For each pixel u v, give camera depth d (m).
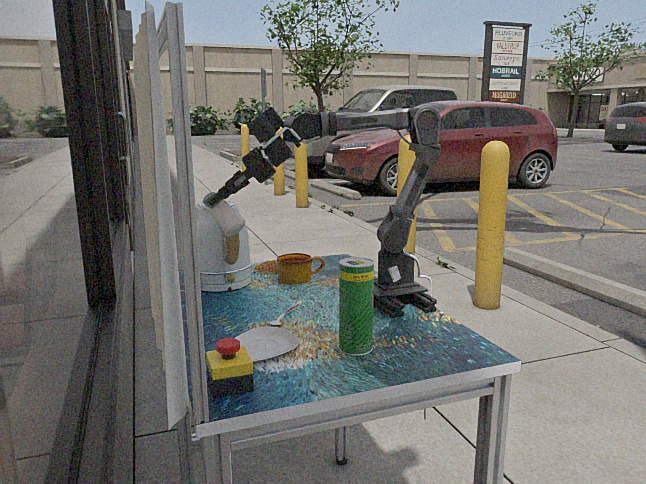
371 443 2.009
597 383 2.453
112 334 1.792
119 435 1.416
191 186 0.705
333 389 0.885
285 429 0.858
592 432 2.073
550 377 2.510
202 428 0.789
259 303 1.294
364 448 1.979
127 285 2.834
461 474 1.833
